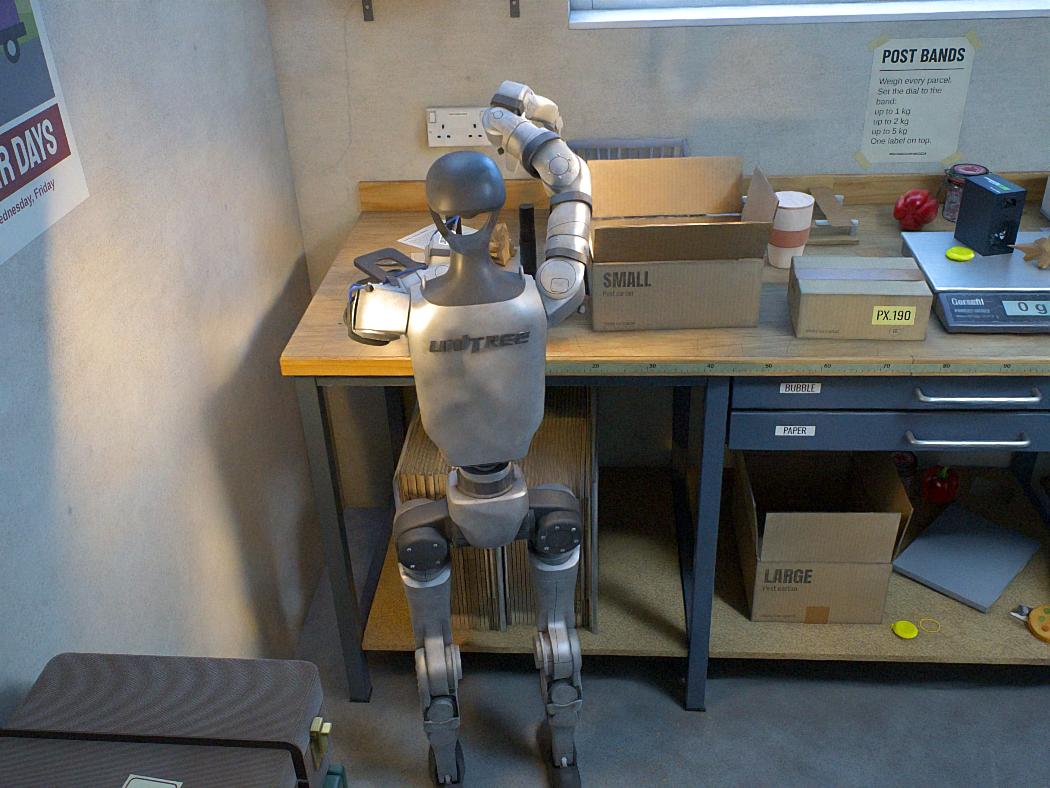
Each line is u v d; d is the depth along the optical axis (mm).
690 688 2202
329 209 2454
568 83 2260
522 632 2224
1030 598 2255
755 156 2317
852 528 2066
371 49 2251
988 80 2197
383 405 2735
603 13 2254
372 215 2405
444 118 2290
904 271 1810
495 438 1581
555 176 1557
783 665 2339
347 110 2325
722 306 1820
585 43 2214
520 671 2354
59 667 1200
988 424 1812
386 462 2832
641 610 2269
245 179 2094
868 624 2205
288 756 1081
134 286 1597
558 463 2161
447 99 2297
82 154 1436
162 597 1702
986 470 2671
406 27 2222
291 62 2278
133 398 1594
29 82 1301
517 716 2241
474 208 1380
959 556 2350
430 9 2199
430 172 1420
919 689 2263
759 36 2182
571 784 2035
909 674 2302
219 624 1957
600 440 2745
